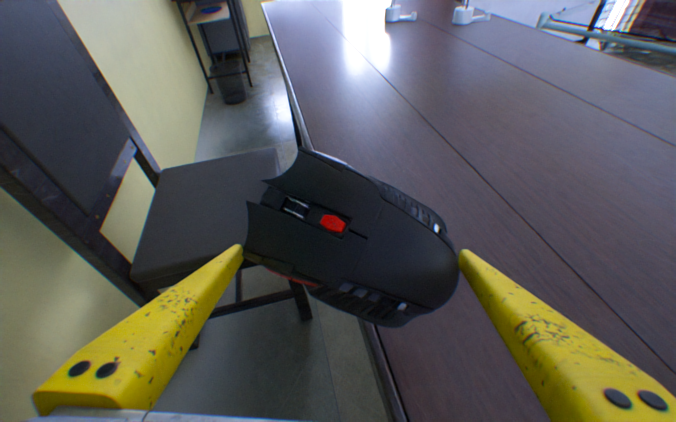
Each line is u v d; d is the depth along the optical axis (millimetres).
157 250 812
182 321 94
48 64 653
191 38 2444
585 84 393
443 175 289
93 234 679
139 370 76
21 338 616
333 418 899
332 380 973
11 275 625
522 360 88
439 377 166
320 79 488
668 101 345
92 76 804
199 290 107
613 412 62
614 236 222
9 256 629
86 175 694
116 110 893
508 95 391
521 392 158
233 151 2028
